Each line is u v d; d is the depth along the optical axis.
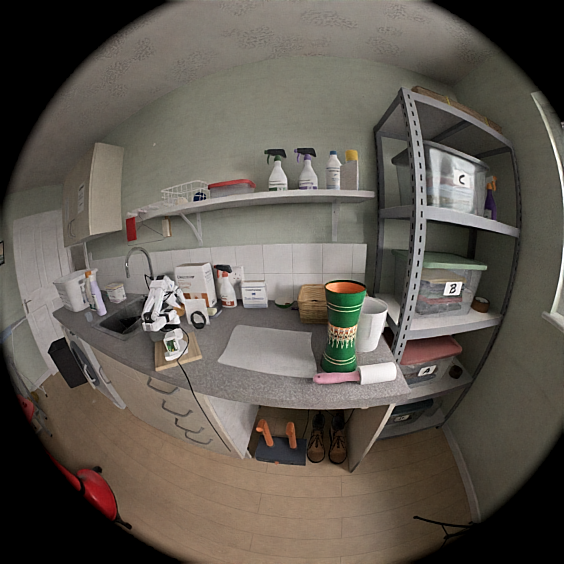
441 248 0.846
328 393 0.417
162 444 0.721
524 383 0.299
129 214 0.828
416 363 0.659
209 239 0.935
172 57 0.326
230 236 0.922
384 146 0.725
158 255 0.982
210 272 0.913
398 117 0.522
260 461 0.778
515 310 0.470
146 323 0.414
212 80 0.629
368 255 0.898
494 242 0.622
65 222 0.657
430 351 0.697
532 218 0.329
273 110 0.707
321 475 0.684
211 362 0.521
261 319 0.801
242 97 0.681
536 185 0.249
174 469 0.569
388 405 0.460
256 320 0.793
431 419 0.839
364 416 0.672
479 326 0.556
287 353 0.574
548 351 0.209
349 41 0.395
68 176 0.534
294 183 0.824
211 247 0.941
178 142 0.770
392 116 0.526
